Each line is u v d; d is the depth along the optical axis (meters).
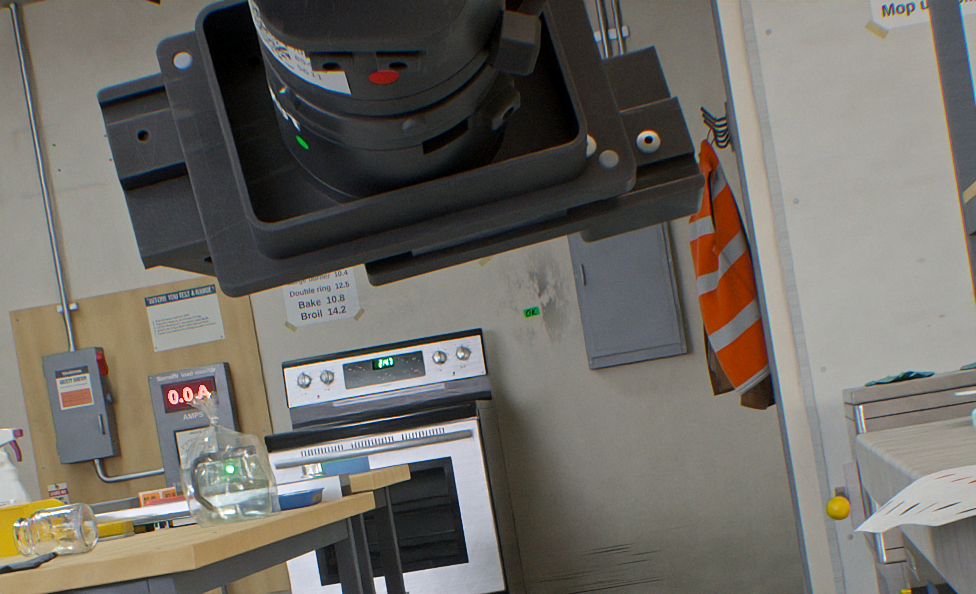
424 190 0.614
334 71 0.546
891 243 5.726
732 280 7.423
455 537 9.553
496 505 9.077
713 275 7.451
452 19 0.530
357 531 5.724
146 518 5.263
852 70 5.706
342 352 9.600
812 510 5.802
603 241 9.574
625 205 0.647
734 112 5.900
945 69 2.670
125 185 0.661
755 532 9.695
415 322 9.803
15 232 9.984
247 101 0.642
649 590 9.767
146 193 0.664
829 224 5.741
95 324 9.952
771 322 5.780
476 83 0.584
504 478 9.488
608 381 9.723
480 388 9.539
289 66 0.569
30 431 10.022
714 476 9.699
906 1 5.676
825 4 5.702
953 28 2.666
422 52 0.545
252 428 9.903
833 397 5.771
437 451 8.992
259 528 4.363
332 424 9.034
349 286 9.824
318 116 0.587
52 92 9.919
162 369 9.931
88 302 9.949
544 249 9.714
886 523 0.911
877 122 5.708
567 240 9.700
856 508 5.369
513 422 9.784
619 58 0.666
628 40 9.607
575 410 9.749
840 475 5.784
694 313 9.658
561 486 9.780
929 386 5.080
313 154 0.612
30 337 9.991
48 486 10.015
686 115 9.601
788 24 5.716
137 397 9.954
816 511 5.801
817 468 5.787
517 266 9.733
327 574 9.083
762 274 5.774
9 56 9.930
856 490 5.366
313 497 5.174
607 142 0.634
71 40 9.892
